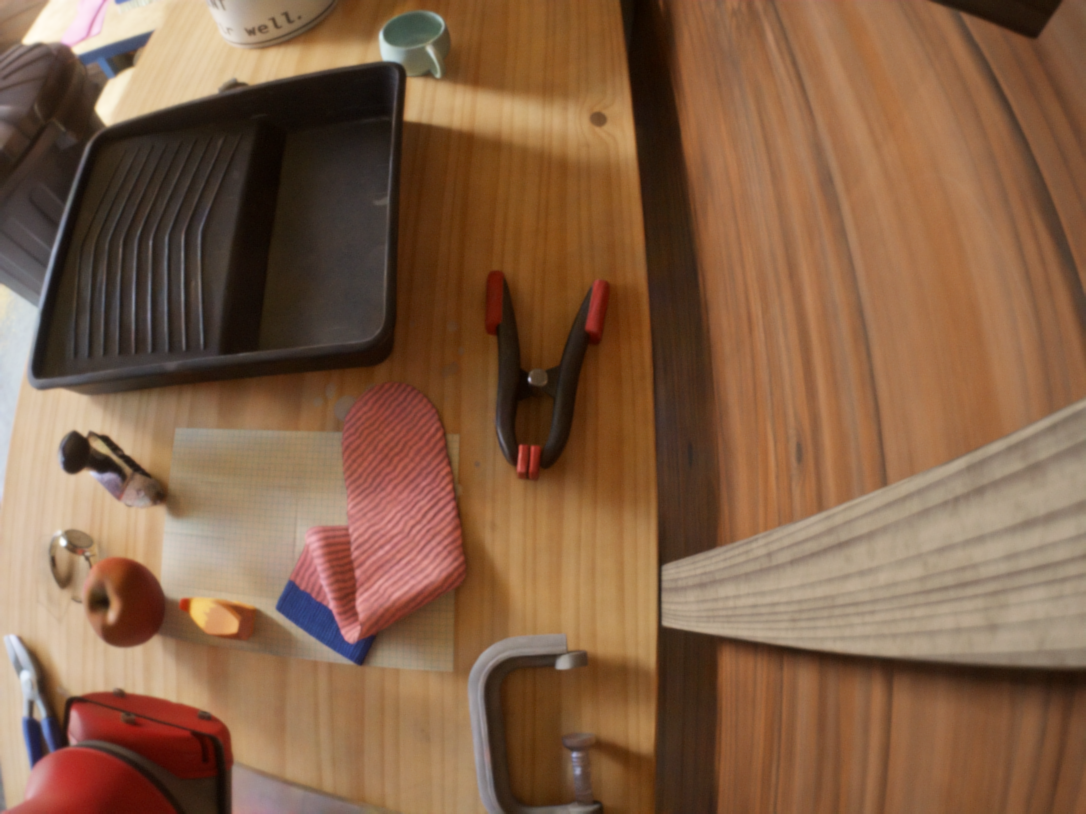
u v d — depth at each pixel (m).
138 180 0.486
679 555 0.580
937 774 0.152
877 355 0.224
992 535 0.097
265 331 0.485
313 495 0.449
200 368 0.411
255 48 0.593
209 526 0.441
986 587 0.097
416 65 0.542
